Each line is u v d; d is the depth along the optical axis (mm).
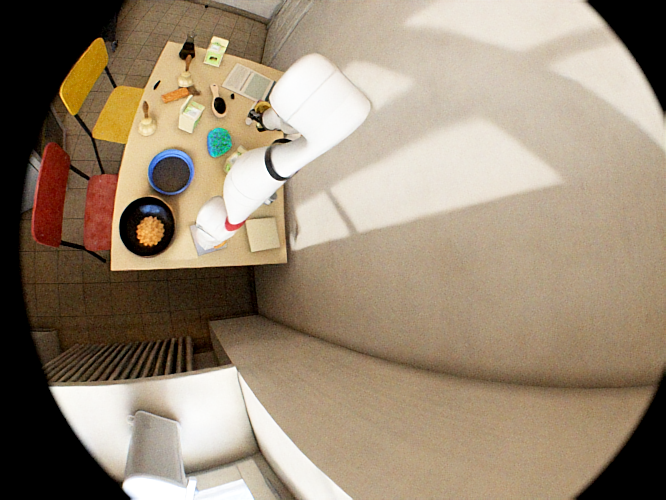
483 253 390
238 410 497
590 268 238
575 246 259
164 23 975
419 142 490
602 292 219
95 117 740
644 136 138
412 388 405
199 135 717
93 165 776
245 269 1487
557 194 279
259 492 318
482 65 346
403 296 536
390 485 170
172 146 641
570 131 245
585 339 232
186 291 1185
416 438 252
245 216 425
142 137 554
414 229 512
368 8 589
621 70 134
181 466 239
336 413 344
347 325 700
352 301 679
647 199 153
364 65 620
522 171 324
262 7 1511
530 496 93
